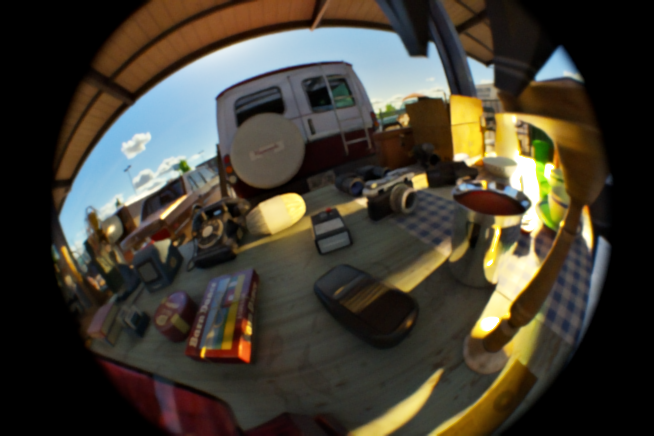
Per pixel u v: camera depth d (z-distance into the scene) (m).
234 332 0.148
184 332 0.158
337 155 1.942
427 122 0.560
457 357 0.090
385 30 3.123
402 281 0.204
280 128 1.416
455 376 0.074
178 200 2.185
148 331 0.152
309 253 0.318
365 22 2.861
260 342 0.163
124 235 3.378
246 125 1.309
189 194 2.462
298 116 1.663
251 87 1.430
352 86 1.732
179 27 0.971
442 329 0.125
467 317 0.122
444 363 0.091
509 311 0.061
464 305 0.136
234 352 0.123
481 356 0.072
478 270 0.136
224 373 0.116
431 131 0.568
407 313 0.135
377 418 0.064
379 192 0.321
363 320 0.144
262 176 1.507
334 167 1.917
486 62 4.517
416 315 0.133
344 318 0.157
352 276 0.210
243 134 1.327
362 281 0.194
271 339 0.167
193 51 1.933
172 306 0.182
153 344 0.127
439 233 0.260
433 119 0.524
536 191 0.223
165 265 0.313
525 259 0.130
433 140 0.581
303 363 0.133
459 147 0.510
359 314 0.152
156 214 1.861
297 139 1.499
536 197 0.208
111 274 0.309
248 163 1.426
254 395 0.094
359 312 0.154
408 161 0.629
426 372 0.091
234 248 0.364
